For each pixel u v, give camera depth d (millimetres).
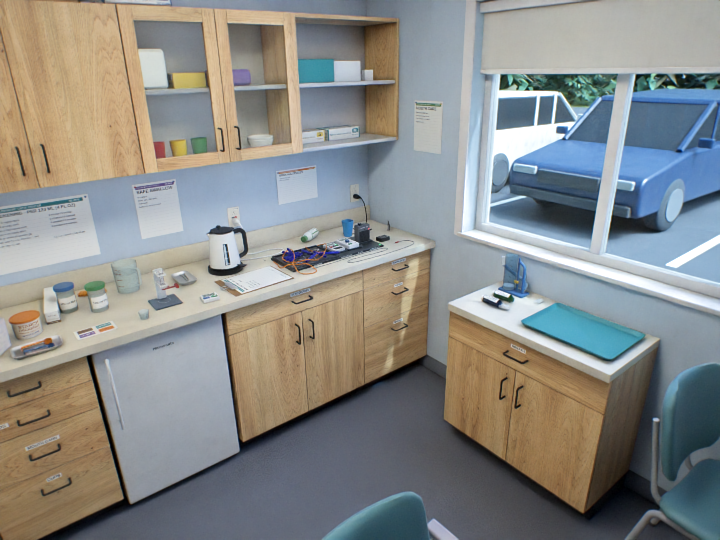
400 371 3287
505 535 2114
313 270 2568
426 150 2842
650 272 2115
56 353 1852
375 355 2974
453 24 2486
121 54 1964
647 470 2238
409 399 3006
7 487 1896
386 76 2922
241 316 2323
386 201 3237
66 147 1939
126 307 2208
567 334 2093
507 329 2154
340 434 2730
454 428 2755
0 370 1750
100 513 2257
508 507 2249
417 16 2656
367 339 2892
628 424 2112
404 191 3077
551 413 2092
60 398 1923
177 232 2638
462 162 2644
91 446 2054
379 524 1213
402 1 2713
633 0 1855
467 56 2454
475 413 2466
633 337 2057
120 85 1993
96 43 1902
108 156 2040
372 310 2849
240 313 2315
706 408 1775
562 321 2200
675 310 1977
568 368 1972
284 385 2604
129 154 2087
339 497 2326
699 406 1754
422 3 2608
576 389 1965
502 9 2269
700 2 1694
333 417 2866
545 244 2490
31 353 1826
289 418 2692
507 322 2210
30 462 1921
